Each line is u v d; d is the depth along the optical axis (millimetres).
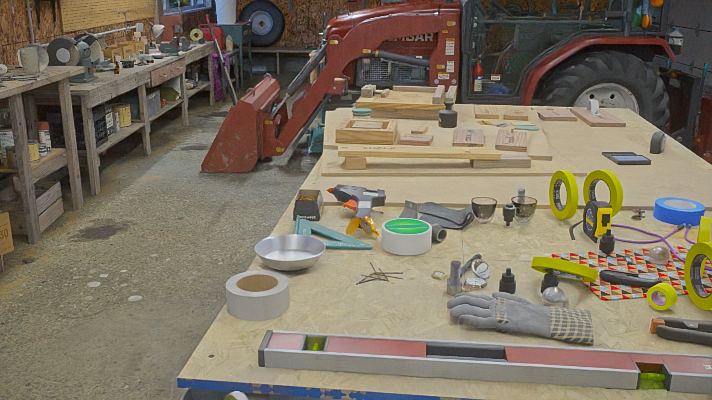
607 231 1527
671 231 1670
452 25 5498
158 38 8159
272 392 1049
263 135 5835
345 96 5972
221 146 5626
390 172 2097
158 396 2672
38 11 5327
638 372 1028
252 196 5106
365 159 2114
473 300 1252
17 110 3947
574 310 1244
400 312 1272
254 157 5644
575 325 1177
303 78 5703
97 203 4925
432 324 1228
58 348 3010
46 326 3197
